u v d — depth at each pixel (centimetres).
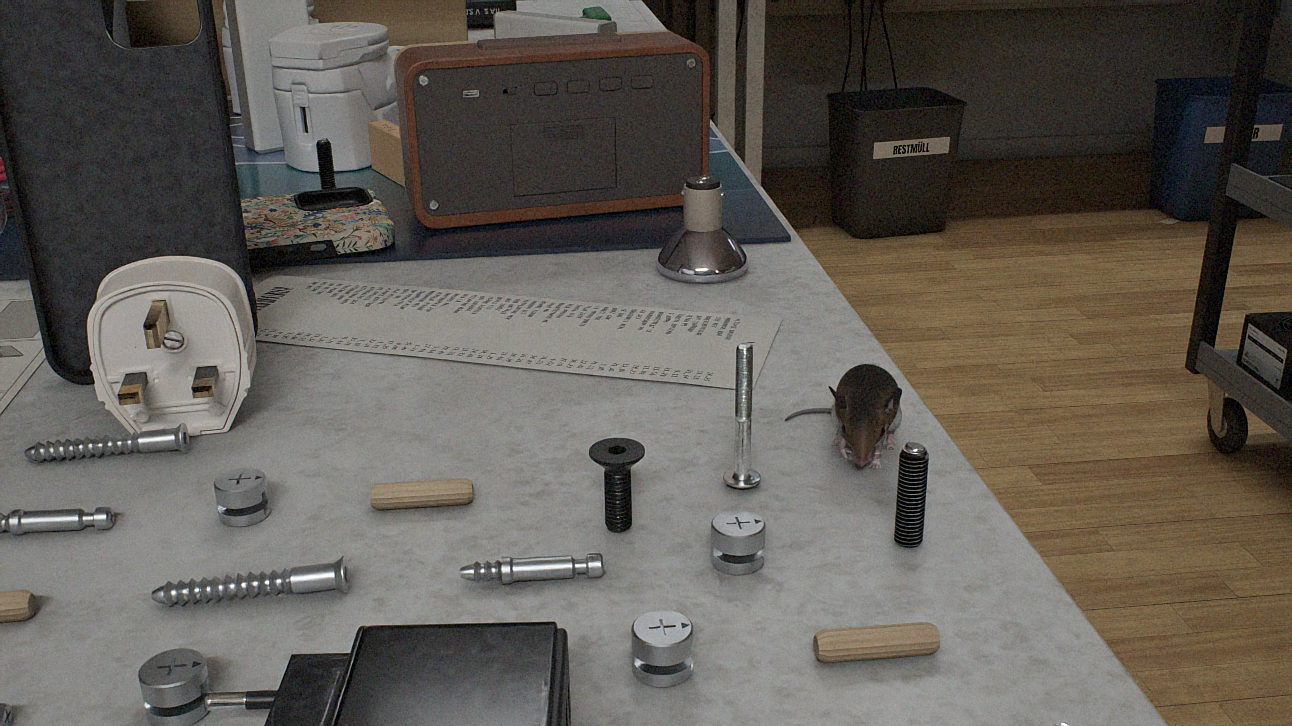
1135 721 28.8
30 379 47.2
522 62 60.1
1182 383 232.1
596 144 62.8
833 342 49.4
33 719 29.4
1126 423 217.4
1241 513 189.4
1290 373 188.4
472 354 48.6
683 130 63.7
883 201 308.3
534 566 34.0
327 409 44.5
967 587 33.8
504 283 56.1
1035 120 378.8
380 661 26.4
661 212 64.7
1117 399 226.2
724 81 282.9
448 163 61.1
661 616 30.7
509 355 48.4
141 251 46.5
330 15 93.4
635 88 62.1
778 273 56.9
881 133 300.2
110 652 31.7
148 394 41.9
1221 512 189.7
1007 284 281.3
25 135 43.5
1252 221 321.1
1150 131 384.3
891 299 273.7
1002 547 35.6
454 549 35.9
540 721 24.6
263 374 47.3
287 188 69.8
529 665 26.2
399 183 70.1
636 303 53.6
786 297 54.1
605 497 36.3
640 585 34.1
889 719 29.0
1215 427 206.5
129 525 37.4
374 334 50.7
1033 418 219.7
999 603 33.1
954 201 340.9
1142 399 226.1
